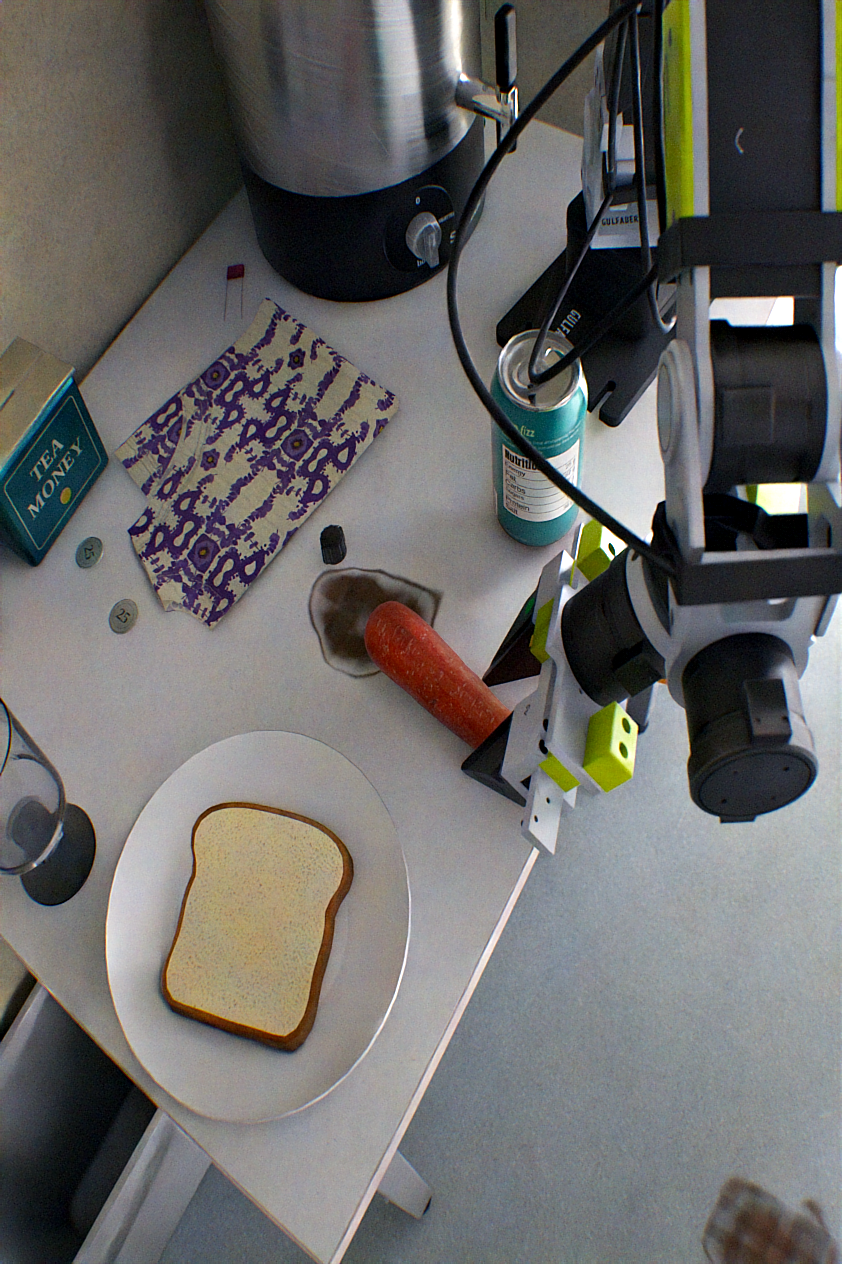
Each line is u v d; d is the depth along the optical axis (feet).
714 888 4.198
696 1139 3.735
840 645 4.660
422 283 2.584
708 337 1.215
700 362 1.213
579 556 1.800
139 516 2.330
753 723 1.251
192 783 1.934
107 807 1.987
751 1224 3.558
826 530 1.325
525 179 2.749
